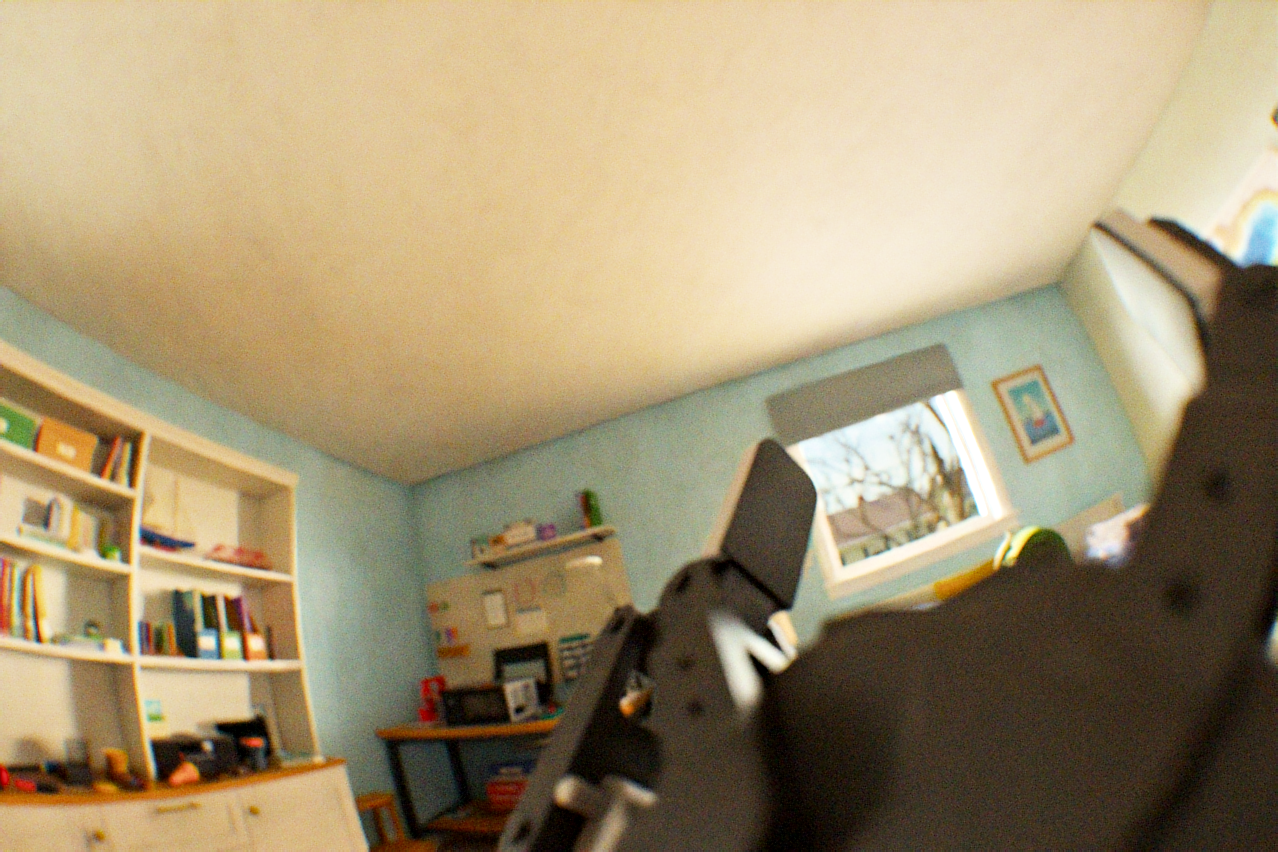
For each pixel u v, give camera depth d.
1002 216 1.927
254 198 1.033
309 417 2.164
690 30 0.997
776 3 0.937
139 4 0.366
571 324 2.114
